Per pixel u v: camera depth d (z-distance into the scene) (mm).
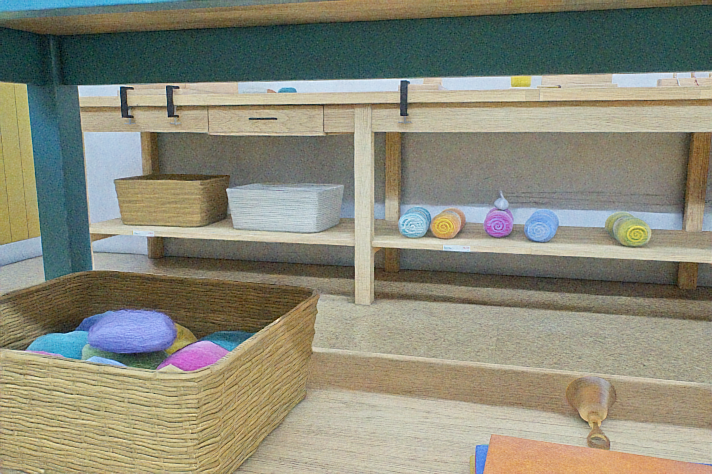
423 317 2154
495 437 734
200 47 1059
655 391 936
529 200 2698
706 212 2527
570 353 1809
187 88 2382
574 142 2610
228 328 974
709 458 747
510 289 2522
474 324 2076
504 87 2644
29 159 3113
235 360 660
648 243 2227
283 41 1020
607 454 695
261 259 3062
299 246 2998
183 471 640
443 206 2799
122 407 631
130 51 1094
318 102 2187
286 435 805
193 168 3087
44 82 1124
